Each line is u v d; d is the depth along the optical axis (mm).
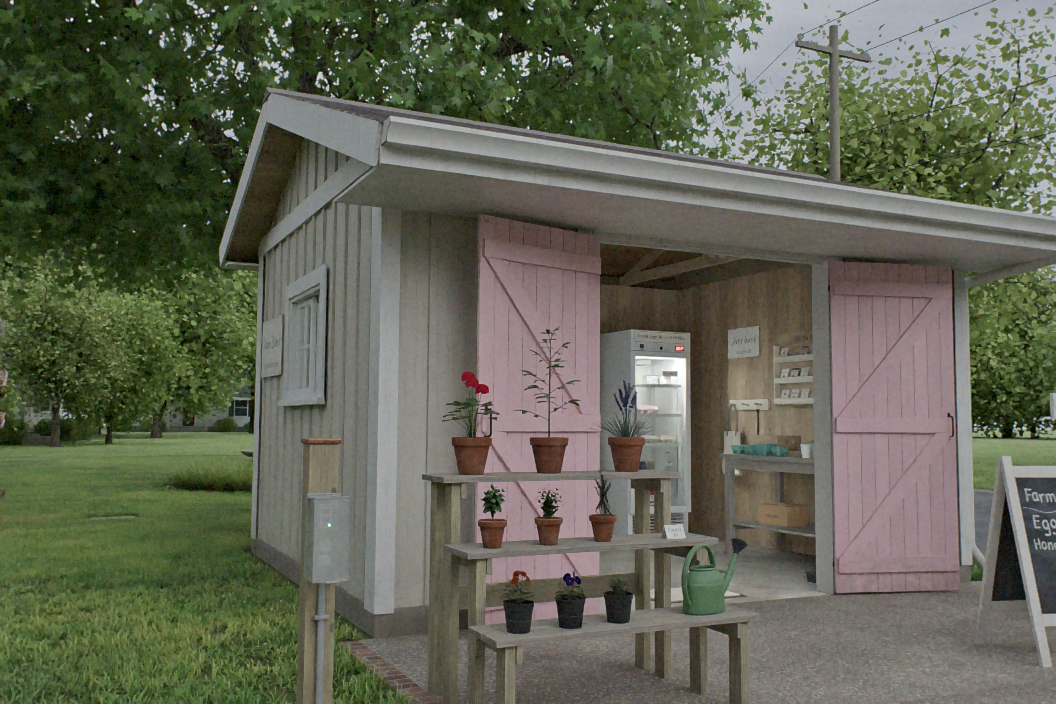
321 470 2918
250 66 17964
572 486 4874
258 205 6979
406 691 3593
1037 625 4116
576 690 3621
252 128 10521
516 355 4666
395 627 4513
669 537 3599
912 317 5904
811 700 3527
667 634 3817
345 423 5139
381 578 4486
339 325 5330
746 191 4535
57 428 33951
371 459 4595
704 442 8667
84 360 34876
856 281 5825
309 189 6126
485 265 4563
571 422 4865
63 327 33356
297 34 10674
